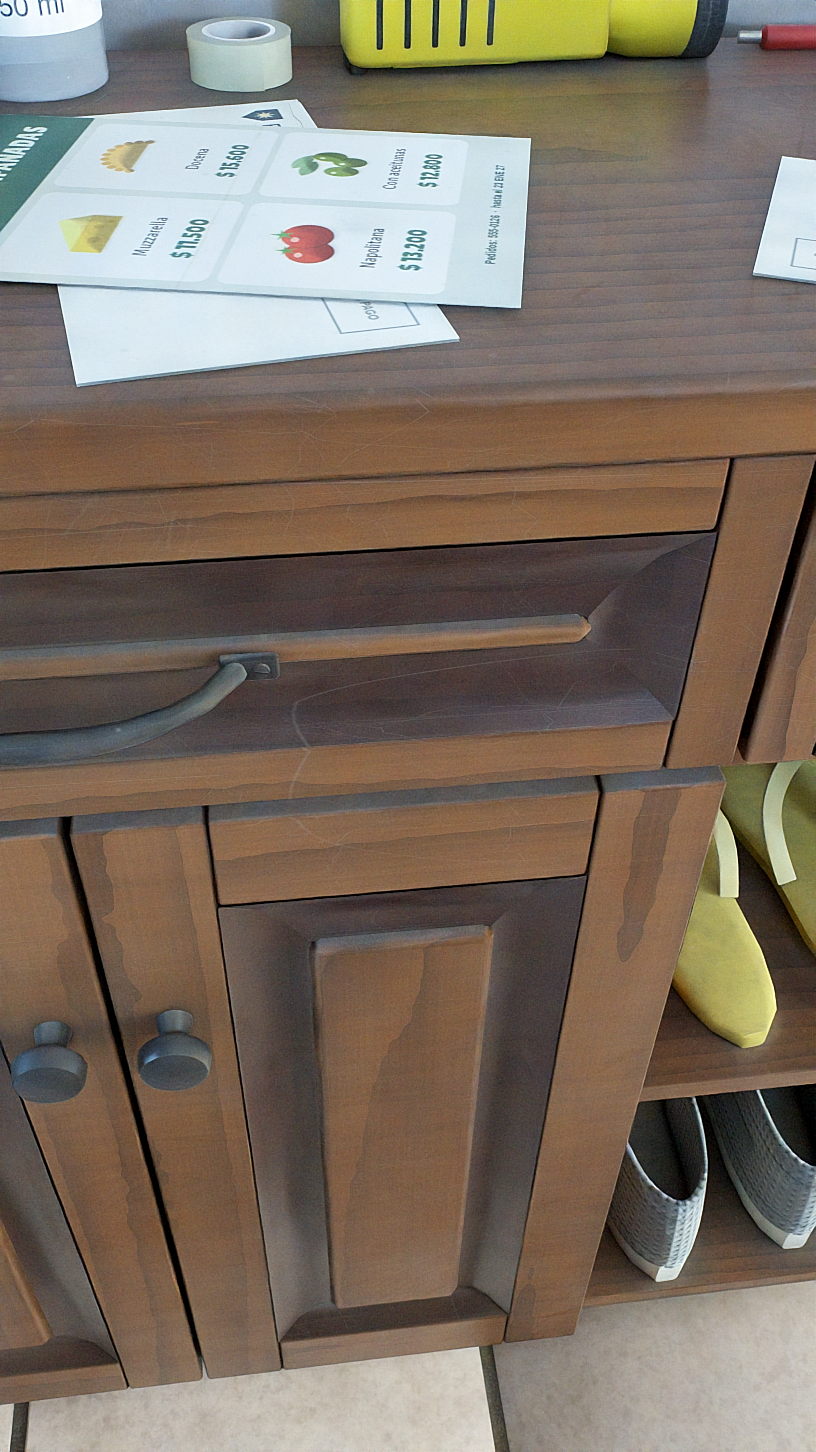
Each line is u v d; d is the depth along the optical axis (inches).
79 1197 25.15
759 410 13.94
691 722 17.86
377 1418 34.89
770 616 16.68
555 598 16.48
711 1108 37.31
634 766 18.36
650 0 21.01
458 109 20.13
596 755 18.10
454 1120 24.92
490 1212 28.67
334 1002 21.63
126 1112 23.18
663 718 17.79
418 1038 22.72
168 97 20.37
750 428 14.09
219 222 16.43
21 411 13.04
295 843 18.62
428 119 19.76
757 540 15.75
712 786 18.89
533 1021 23.24
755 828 31.41
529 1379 35.69
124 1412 34.91
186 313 14.55
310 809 18.33
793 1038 27.59
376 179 17.62
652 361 13.94
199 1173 25.07
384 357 13.92
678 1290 34.19
